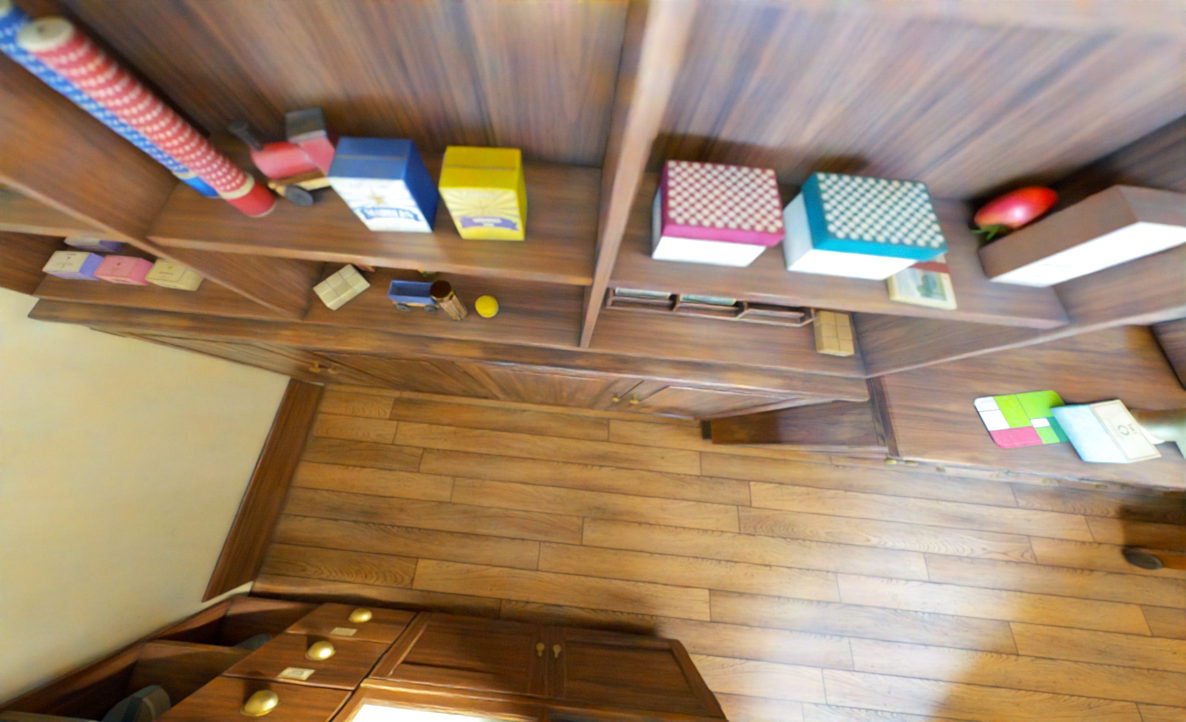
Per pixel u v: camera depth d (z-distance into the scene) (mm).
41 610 744
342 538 1330
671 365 664
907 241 337
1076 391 662
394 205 368
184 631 1019
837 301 392
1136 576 1338
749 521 1380
